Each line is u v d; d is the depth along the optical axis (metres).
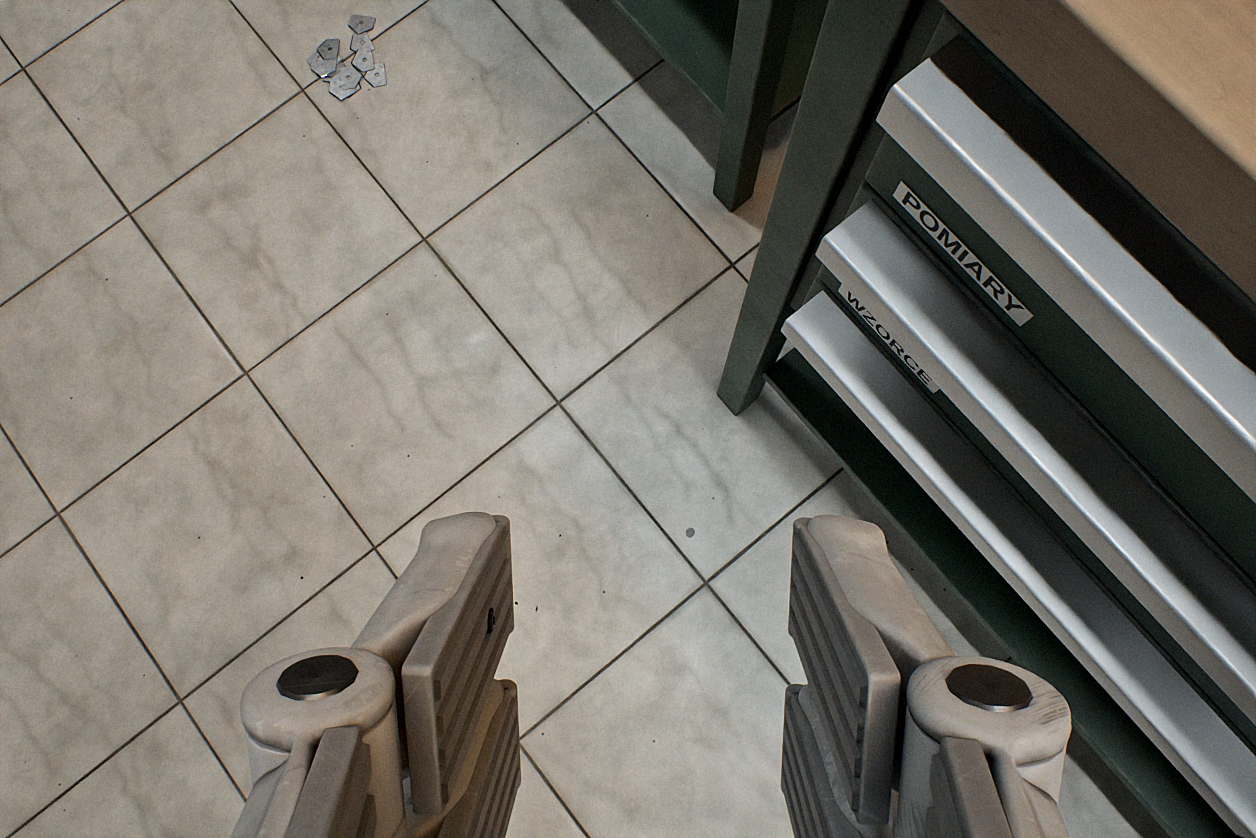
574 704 1.085
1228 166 0.255
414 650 0.103
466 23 1.299
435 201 1.239
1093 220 0.319
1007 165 0.325
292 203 1.246
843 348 0.597
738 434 1.151
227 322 1.211
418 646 0.104
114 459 1.175
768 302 0.753
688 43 1.053
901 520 0.941
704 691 1.083
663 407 1.162
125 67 1.304
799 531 0.138
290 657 0.100
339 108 1.276
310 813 0.077
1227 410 0.302
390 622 0.109
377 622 0.110
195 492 1.161
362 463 1.161
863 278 0.463
